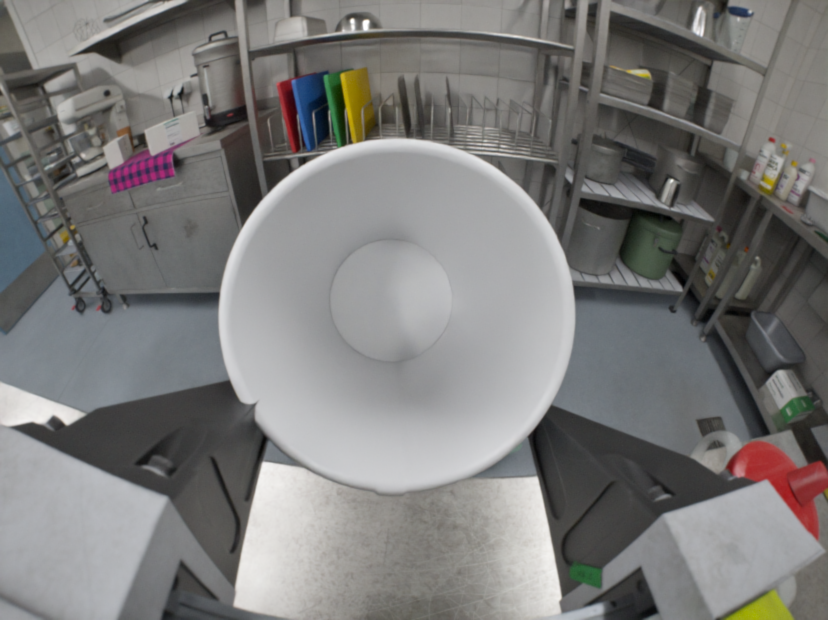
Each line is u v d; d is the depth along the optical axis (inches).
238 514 2.32
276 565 6.79
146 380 51.47
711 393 49.14
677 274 76.42
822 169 33.83
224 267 55.63
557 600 6.10
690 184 47.65
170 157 39.17
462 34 34.85
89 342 57.59
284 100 40.26
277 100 54.16
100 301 68.38
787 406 35.07
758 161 39.54
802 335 43.11
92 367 52.47
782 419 35.40
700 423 45.05
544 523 7.68
